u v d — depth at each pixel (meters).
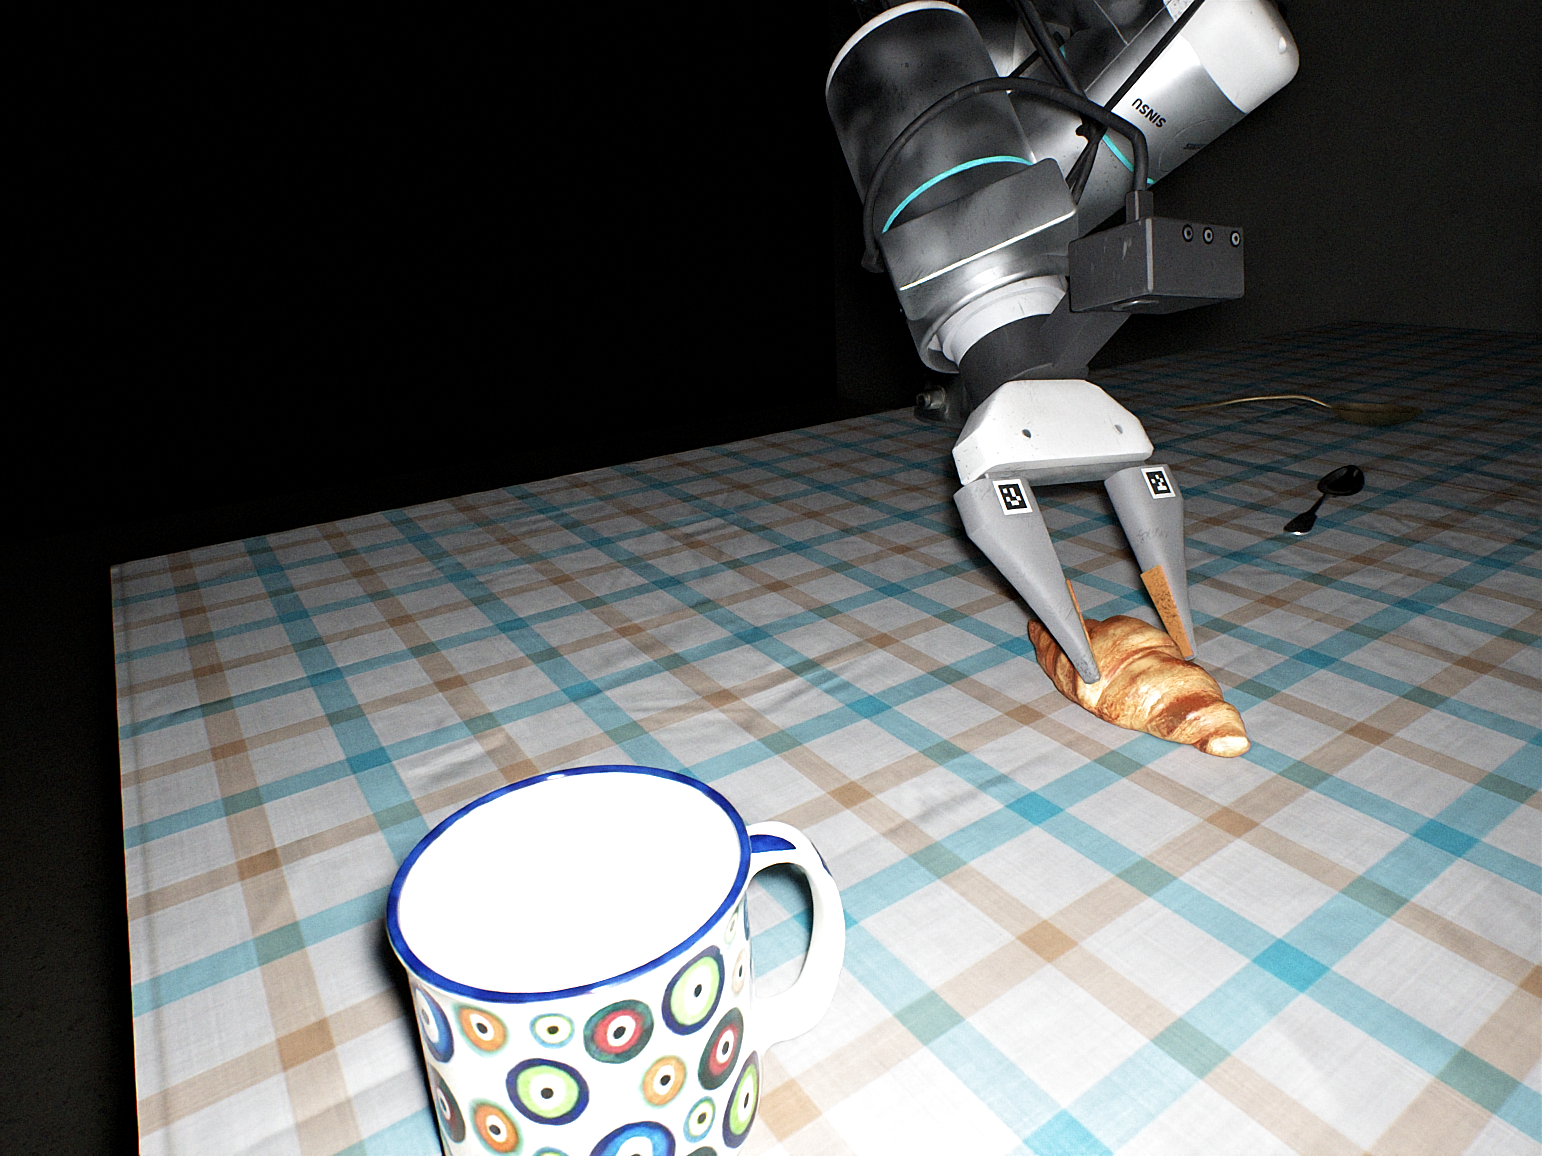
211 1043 0.309
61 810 1.963
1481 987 0.308
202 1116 0.284
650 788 0.283
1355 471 0.801
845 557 0.702
